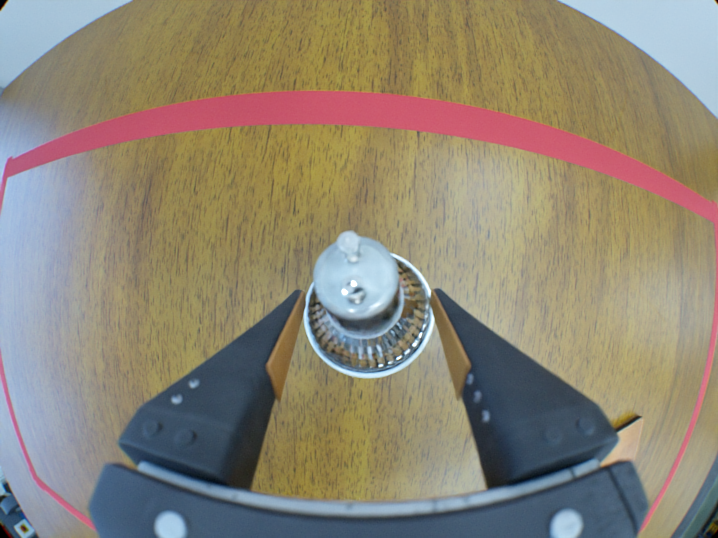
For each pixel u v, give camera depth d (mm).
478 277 200
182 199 199
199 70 202
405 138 202
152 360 196
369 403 197
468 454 197
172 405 54
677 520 194
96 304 196
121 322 196
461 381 77
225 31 203
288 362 93
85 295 196
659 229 204
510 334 200
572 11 210
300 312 114
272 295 198
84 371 194
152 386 195
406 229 200
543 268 201
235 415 56
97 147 199
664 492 196
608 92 207
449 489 196
